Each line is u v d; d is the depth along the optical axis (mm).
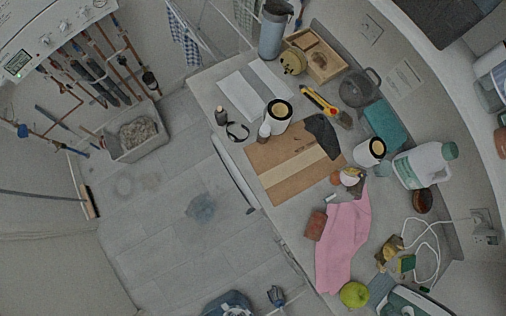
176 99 1656
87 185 1422
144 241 1361
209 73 716
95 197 1406
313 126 669
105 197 1414
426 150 497
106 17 754
